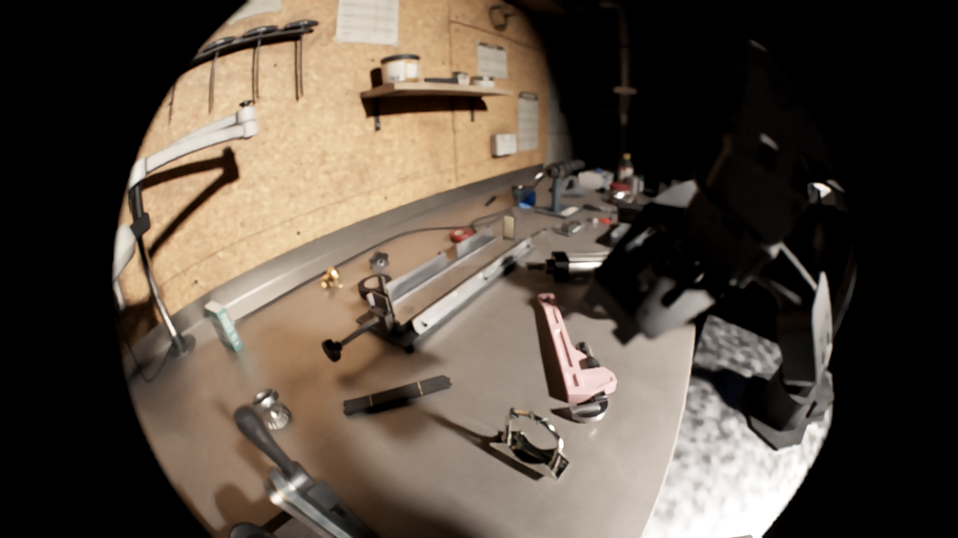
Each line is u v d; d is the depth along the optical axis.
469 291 0.566
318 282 0.644
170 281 0.407
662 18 2.868
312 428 0.322
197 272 0.468
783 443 0.295
